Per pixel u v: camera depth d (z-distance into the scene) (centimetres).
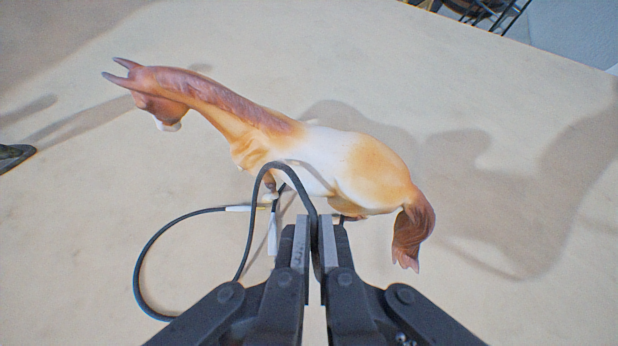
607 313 22.6
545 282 23.4
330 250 8.9
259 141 13.2
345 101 32.1
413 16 44.9
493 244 24.7
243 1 40.8
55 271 19.2
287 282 7.3
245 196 24.1
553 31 173.7
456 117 33.1
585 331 21.6
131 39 33.1
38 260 19.4
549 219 26.9
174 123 14.5
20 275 18.8
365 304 6.7
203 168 25.0
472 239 24.7
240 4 40.3
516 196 27.9
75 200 22.0
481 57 40.9
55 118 25.8
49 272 19.1
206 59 32.9
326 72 34.5
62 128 25.4
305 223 10.6
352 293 7.0
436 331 5.9
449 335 5.8
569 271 24.2
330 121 30.1
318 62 35.4
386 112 32.0
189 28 35.7
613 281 24.2
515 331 21.0
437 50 40.4
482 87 37.0
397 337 6.5
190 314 6.5
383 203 13.2
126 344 17.5
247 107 12.2
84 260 19.8
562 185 29.5
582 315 22.3
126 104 27.8
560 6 177.7
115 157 24.5
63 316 17.9
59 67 29.3
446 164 29.0
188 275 20.1
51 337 17.3
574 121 35.6
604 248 25.9
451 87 36.1
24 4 34.0
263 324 6.2
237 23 37.6
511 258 24.2
